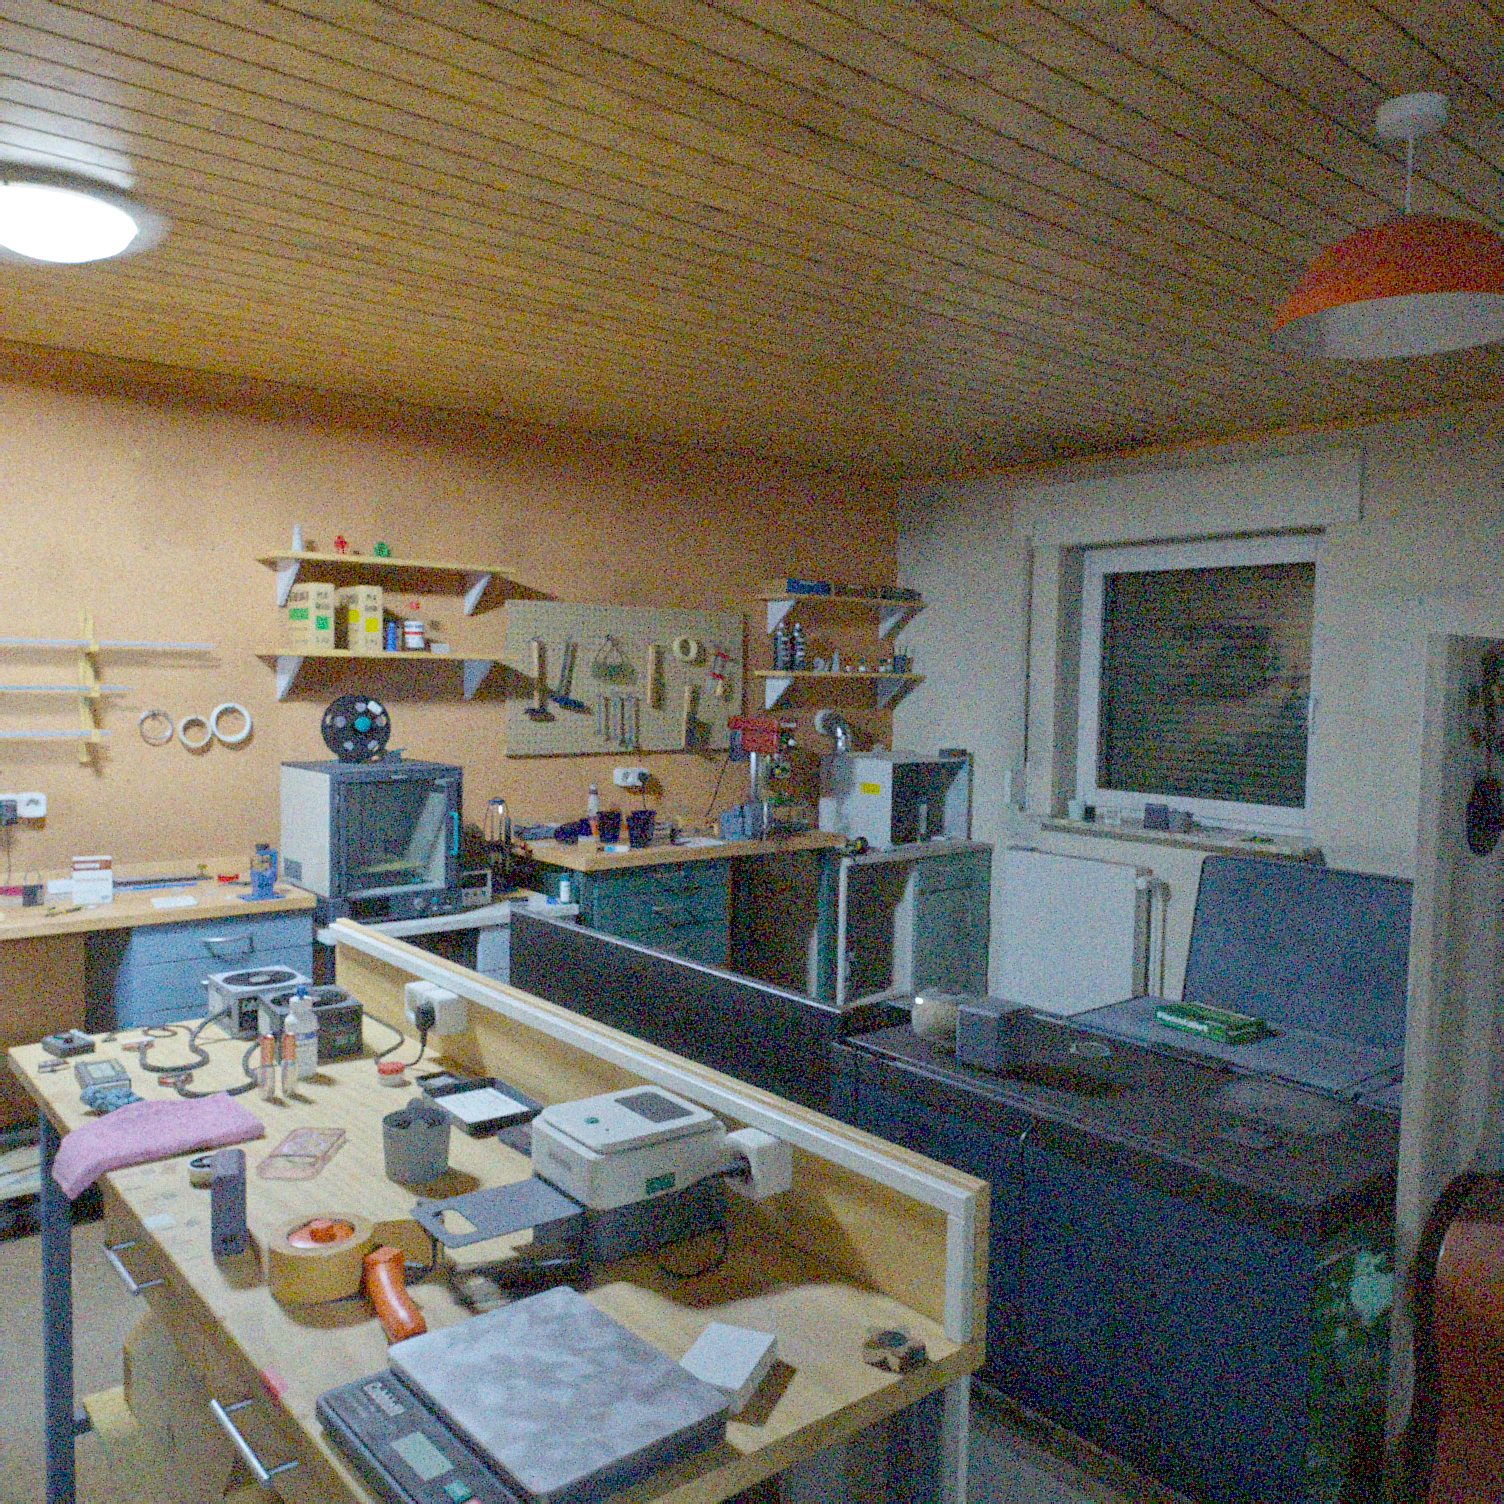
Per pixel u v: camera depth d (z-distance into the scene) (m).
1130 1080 1.418
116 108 2.020
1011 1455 1.301
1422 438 4.057
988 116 1.995
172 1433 1.952
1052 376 3.718
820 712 5.561
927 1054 1.496
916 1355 1.225
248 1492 1.756
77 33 1.778
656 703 4.988
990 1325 1.362
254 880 3.505
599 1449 1.013
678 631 5.036
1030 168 2.197
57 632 3.650
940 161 2.175
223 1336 1.274
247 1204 1.557
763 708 5.377
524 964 2.343
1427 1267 1.107
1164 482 4.750
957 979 5.348
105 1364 2.719
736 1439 1.099
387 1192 1.601
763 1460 1.088
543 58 1.831
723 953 4.535
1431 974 1.076
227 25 1.751
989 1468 1.324
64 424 3.631
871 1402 1.172
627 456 4.866
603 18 1.716
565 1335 1.186
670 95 1.942
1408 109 1.889
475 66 1.859
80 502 3.669
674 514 5.023
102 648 3.729
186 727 3.892
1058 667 5.195
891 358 3.542
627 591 4.902
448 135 2.103
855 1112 1.485
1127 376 3.700
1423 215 1.871
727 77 1.881
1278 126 2.010
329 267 2.822
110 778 3.763
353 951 2.455
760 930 5.305
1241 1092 1.383
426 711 4.396
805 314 3.121
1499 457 3.885
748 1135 1.479
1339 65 1.806
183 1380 1.937
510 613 4.554
